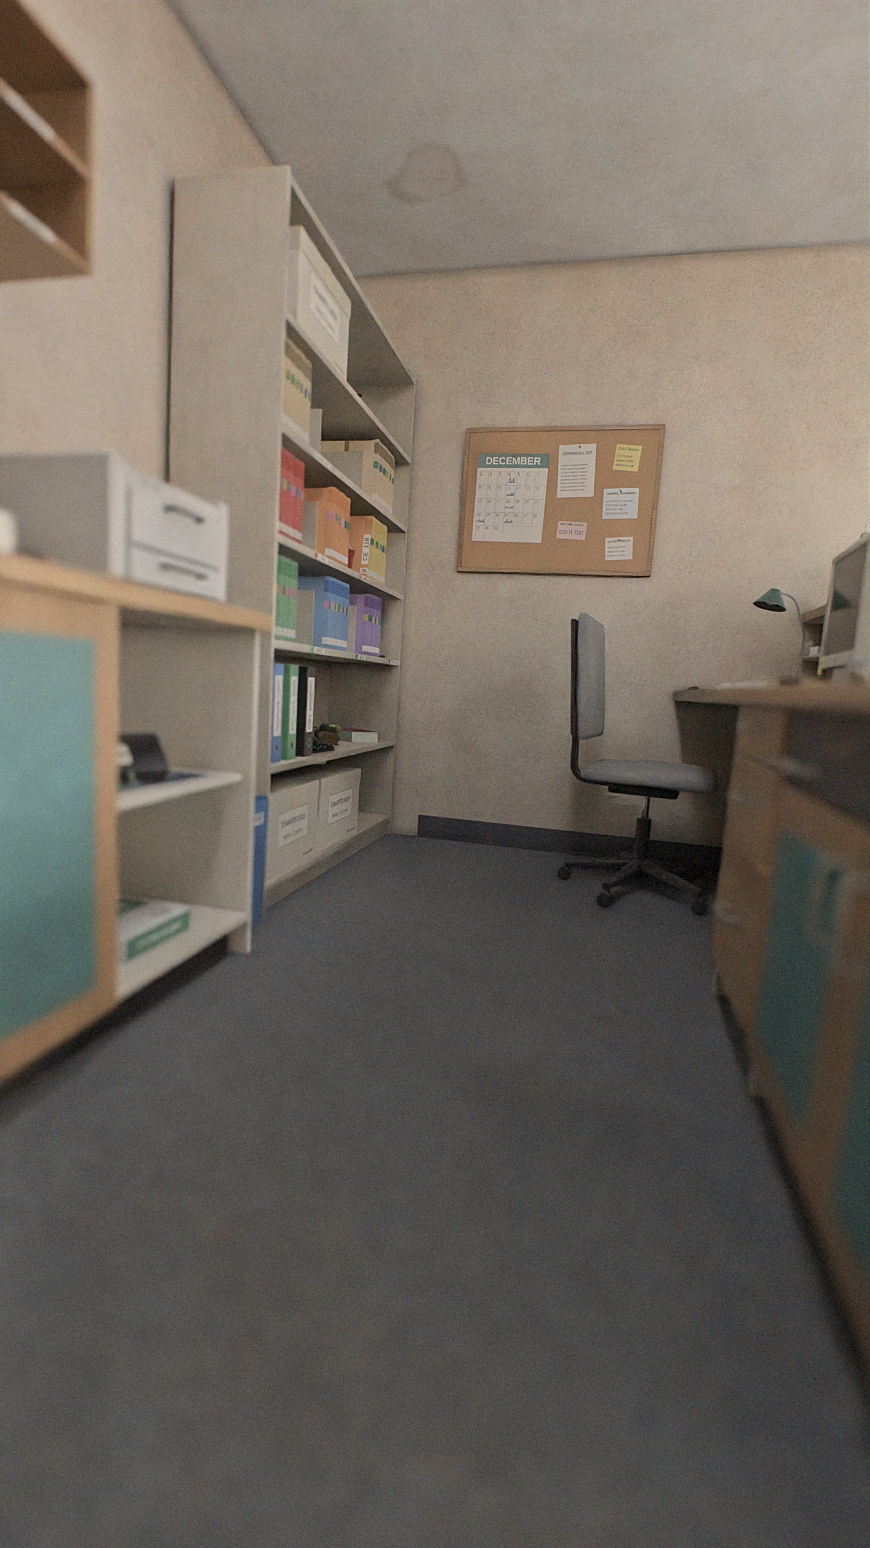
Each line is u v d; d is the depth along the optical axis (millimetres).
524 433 2896
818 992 882
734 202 2392
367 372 2879
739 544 2766
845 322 2594
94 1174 954
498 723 3074
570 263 2794
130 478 1206
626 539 2848
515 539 2953
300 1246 856
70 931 1104
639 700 2923
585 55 1871
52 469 1194
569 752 3016
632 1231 915
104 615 1115
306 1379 692
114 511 1178
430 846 3032
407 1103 1165
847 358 2606
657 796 2404
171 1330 735
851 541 2672
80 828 1105
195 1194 930
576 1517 588
